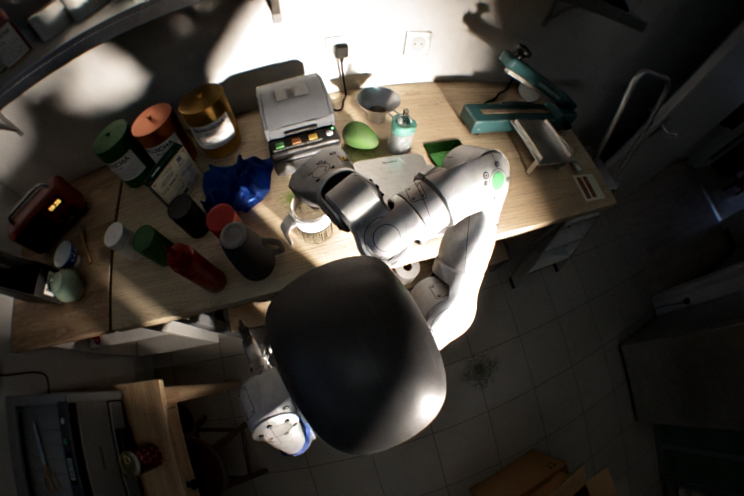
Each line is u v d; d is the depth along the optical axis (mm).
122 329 557
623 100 595
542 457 1070
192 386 849
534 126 708
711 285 979
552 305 1495
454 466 1191
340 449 159
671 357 950
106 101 538
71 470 348
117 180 697
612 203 704
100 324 544
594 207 693
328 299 169
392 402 145
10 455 356
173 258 424
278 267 609
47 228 555
